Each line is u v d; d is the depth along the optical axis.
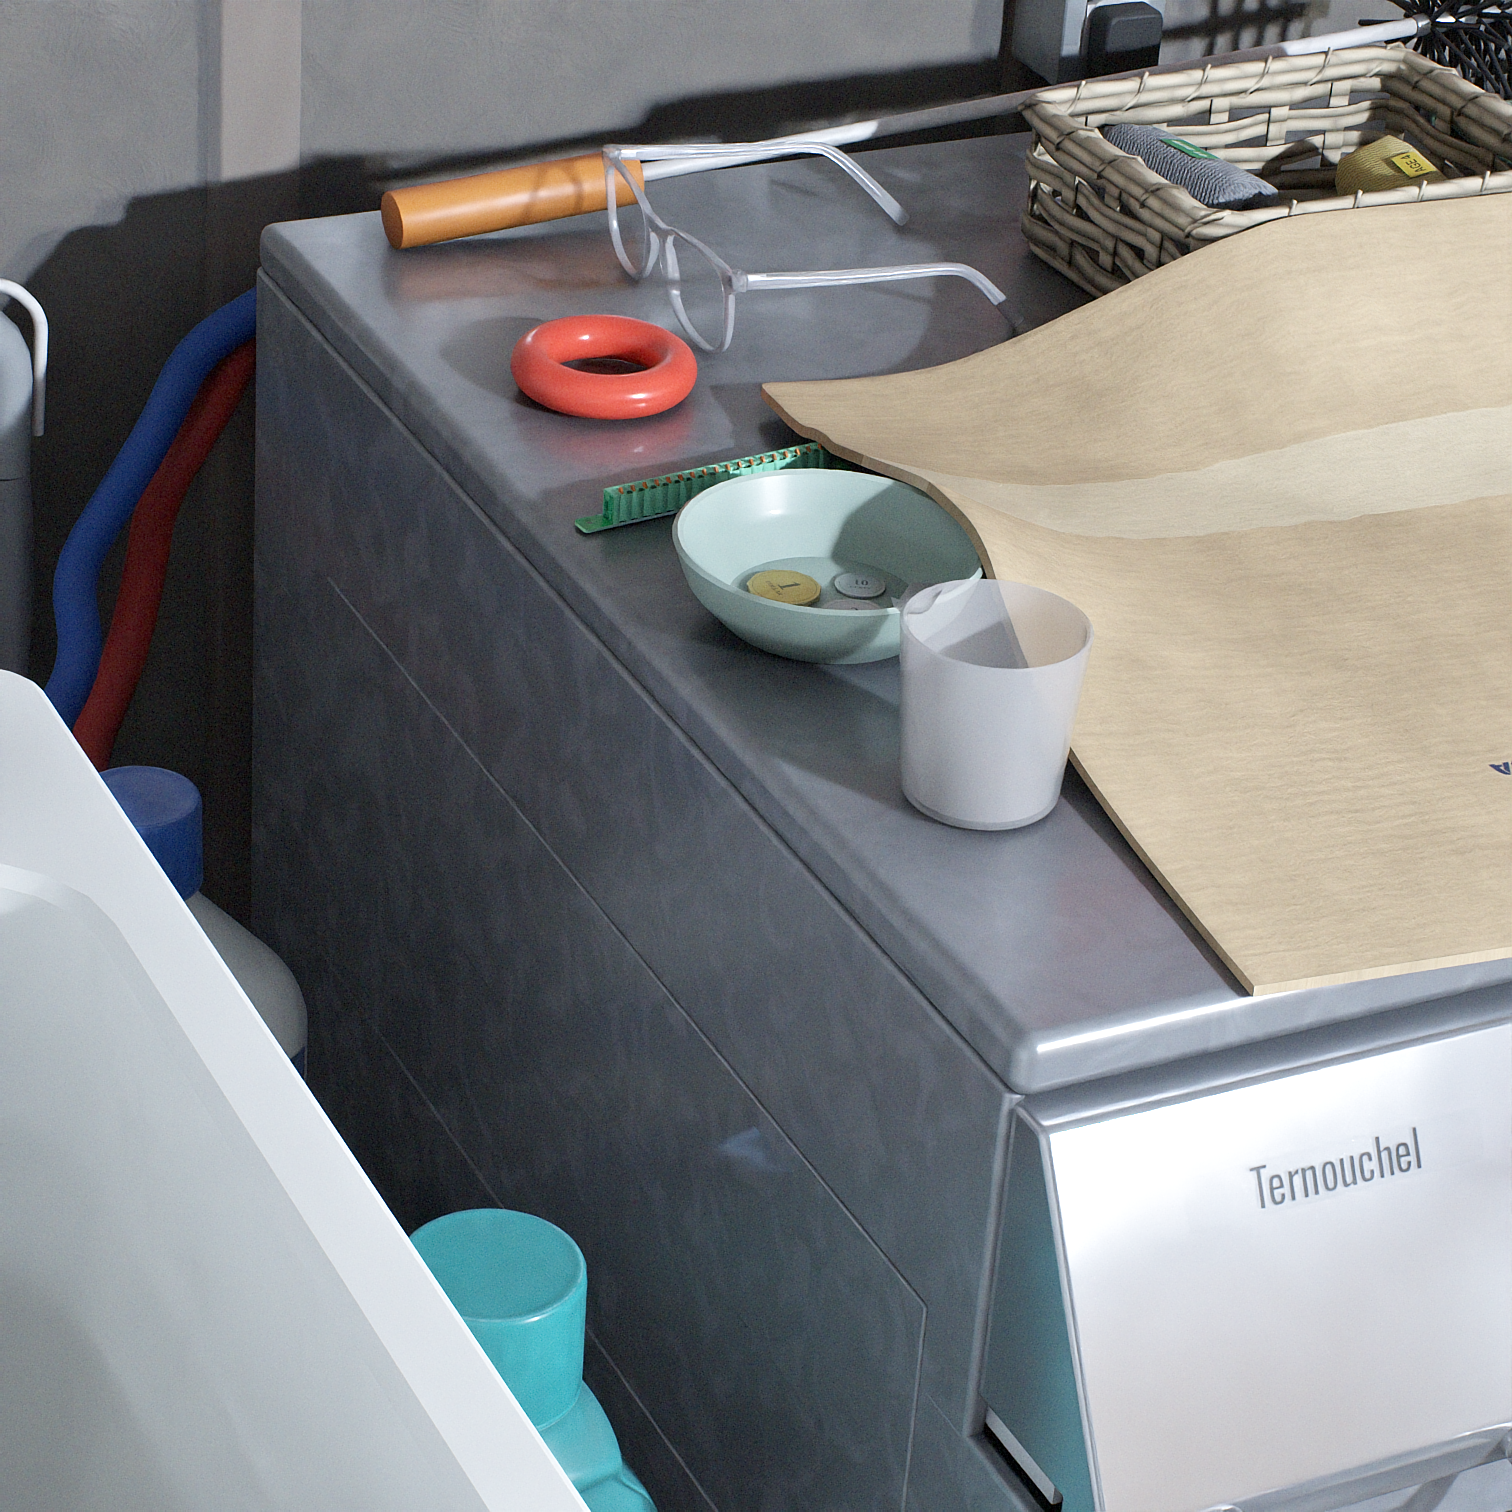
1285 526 1.492
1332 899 1.267
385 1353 0.928
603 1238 1.519
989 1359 1.252
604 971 1.472
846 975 1.292
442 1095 1.654
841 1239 1.325
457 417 1.533
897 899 1.259
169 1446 1.068
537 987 1.535
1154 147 1.677
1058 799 1.317
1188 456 1.531
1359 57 1.755
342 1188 0.980
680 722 1.377
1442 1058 1.256
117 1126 1.080
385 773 1.648
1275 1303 1.230
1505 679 1.401
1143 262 1.695
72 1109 1.108
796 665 1.383
